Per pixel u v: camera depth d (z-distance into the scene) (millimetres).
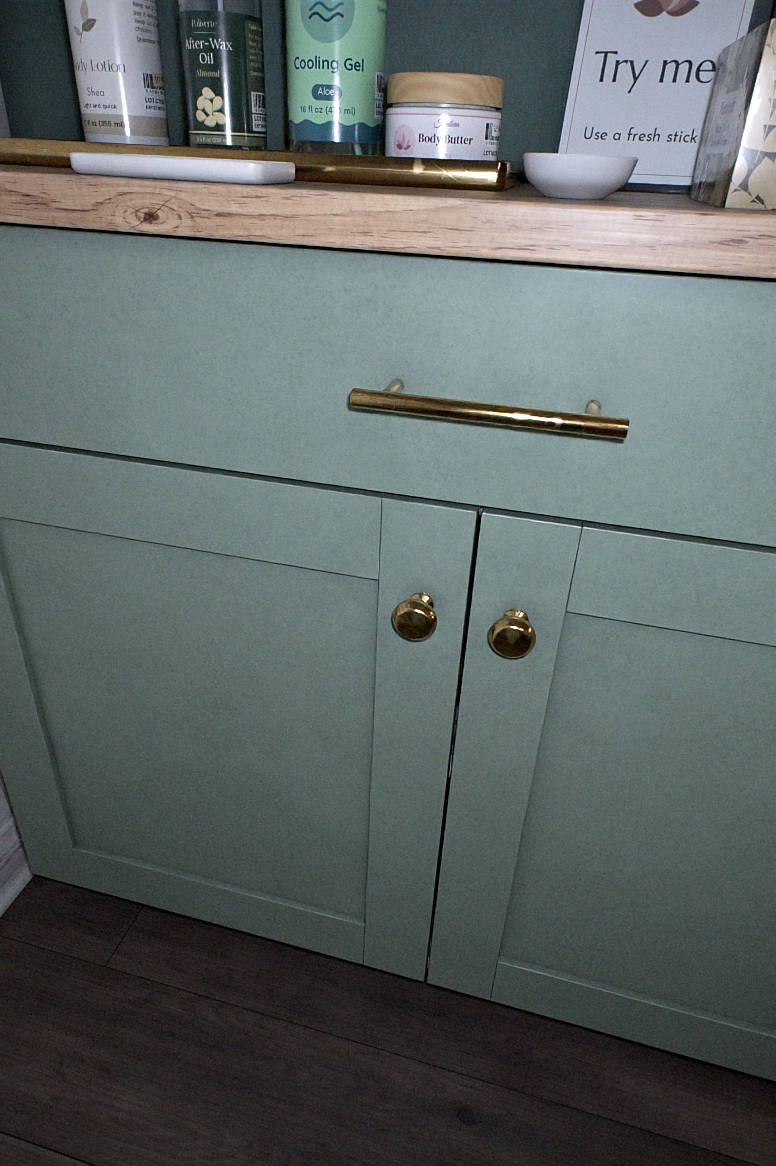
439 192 457
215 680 676
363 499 536
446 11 653
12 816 988
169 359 522
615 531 499
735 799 590
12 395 571
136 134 611
